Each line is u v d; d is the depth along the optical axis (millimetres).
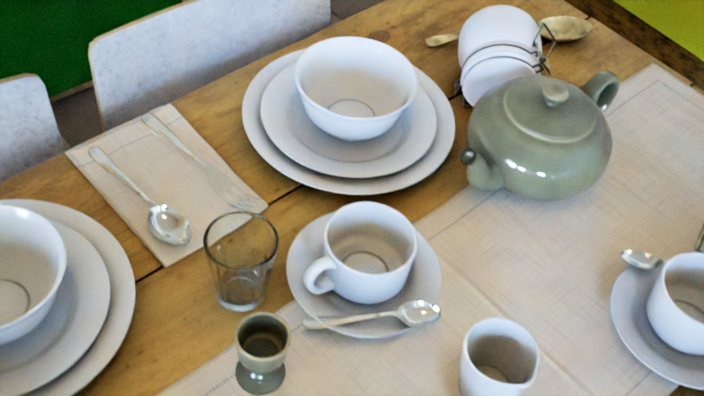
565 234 966
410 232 854
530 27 1055
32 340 793
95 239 866
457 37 1163
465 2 1241
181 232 901
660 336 857
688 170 1057
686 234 986
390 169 966
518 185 940
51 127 980
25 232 810
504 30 1039
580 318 892
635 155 1065
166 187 942
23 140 971
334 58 1027
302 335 842
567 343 870
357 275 810
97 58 991
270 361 749
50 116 971
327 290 847
